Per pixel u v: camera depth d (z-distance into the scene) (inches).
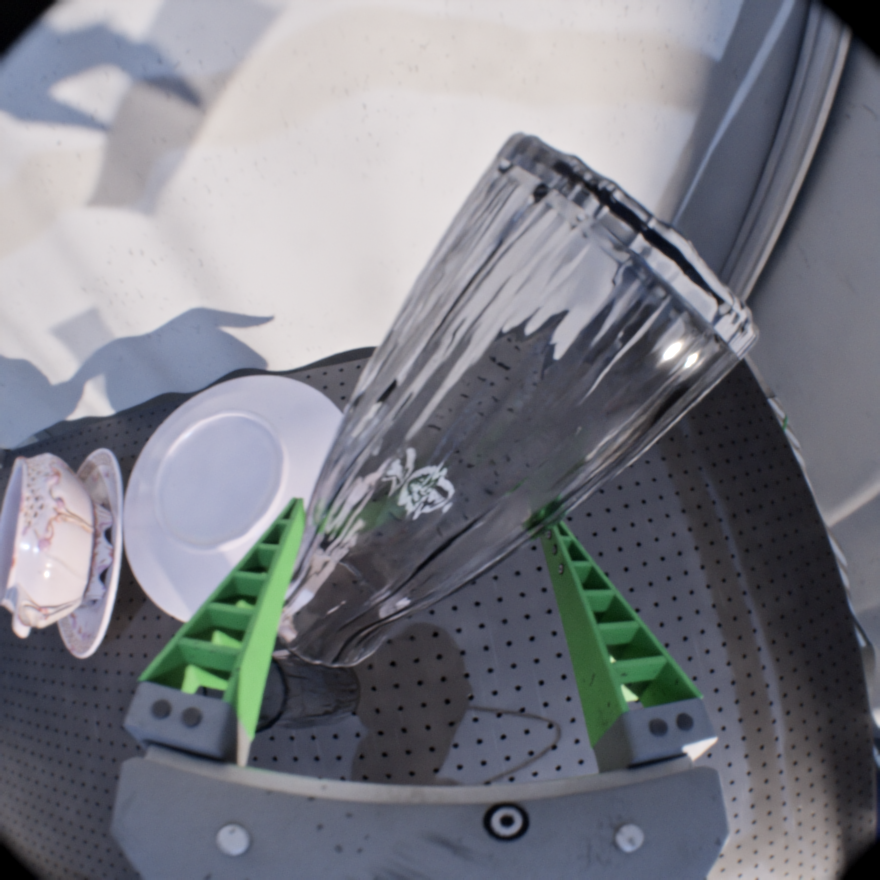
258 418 16.87
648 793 2.43
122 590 19.33
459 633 18.11
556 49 12.03
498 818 2.32
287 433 16.73
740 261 20.96
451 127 14.75
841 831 9.73
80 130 10.57
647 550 19.24
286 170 15.40
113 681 16.87
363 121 13.73
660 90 13.24
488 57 12.22
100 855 11.45
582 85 13.47
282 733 16.10
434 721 16.31
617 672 3.73
